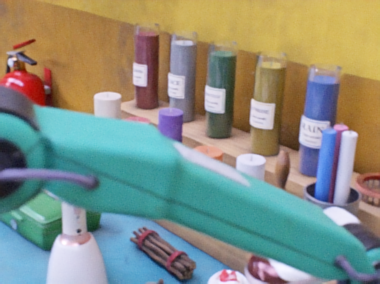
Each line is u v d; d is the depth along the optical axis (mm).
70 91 1842
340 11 1062
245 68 1265
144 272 1035
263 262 672
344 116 1103
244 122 1302
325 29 1093
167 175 407
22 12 1968
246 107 1288
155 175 404
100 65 1684
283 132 1224
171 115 1162
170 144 451
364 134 1079
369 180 1022
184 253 1023
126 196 403
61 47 1826
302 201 525
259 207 447
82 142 384
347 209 889
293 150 1195
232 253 1041
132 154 395
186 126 1312
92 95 1750
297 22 1138
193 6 1345
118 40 1592
